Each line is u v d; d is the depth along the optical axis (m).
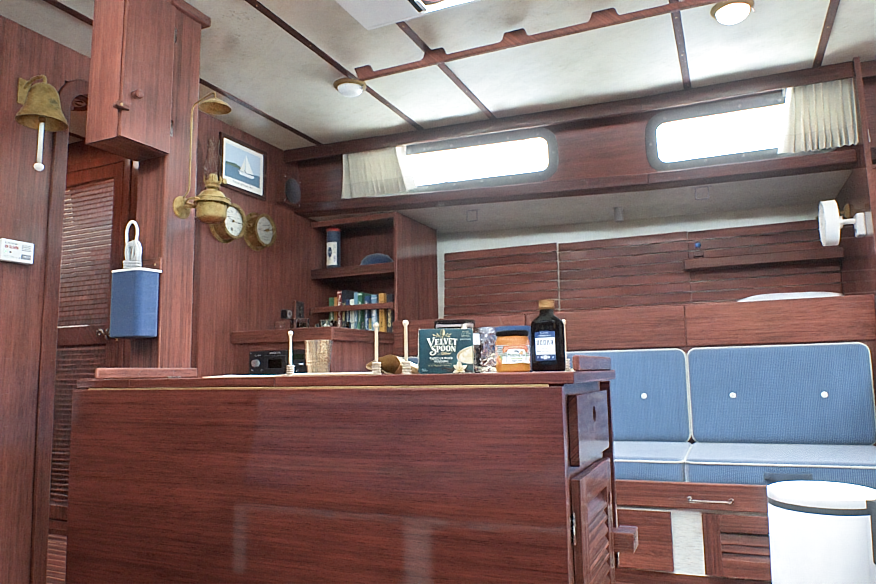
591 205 3.367
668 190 3.079
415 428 1.233
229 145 3.128
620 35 2.373
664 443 2.670
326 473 1.301
